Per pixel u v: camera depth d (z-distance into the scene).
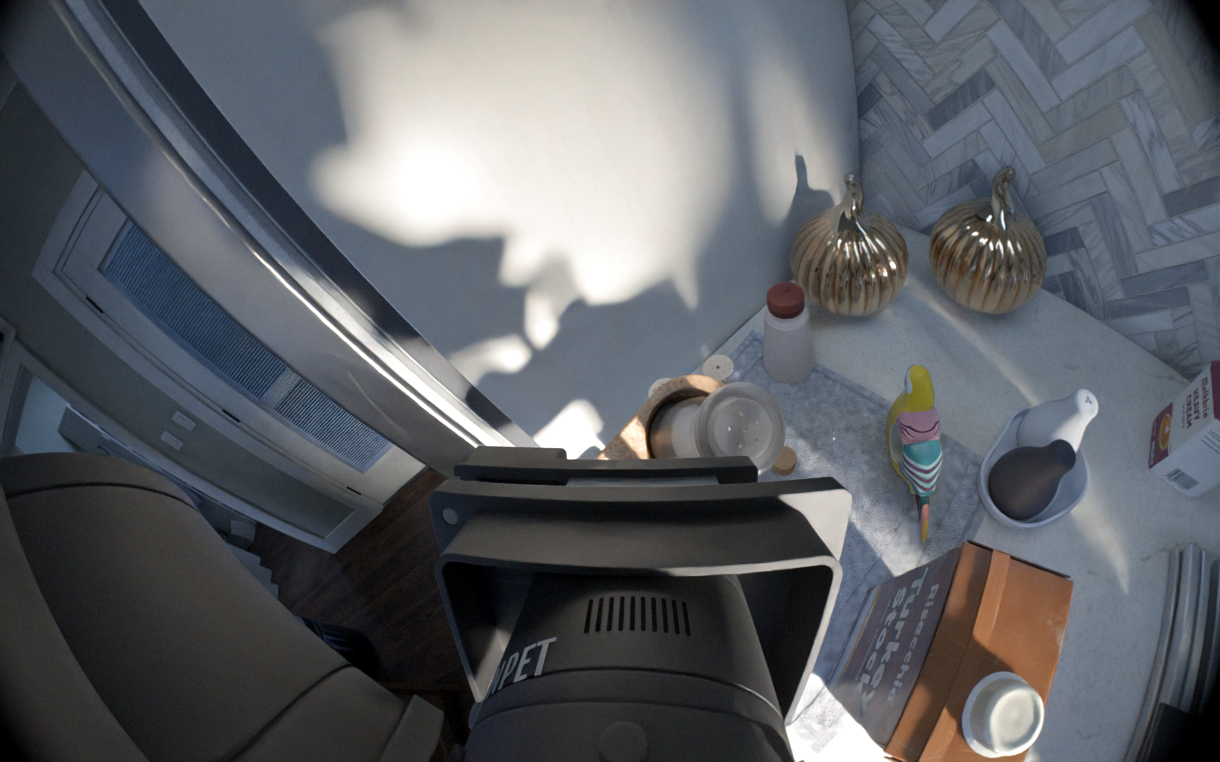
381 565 1.654
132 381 0.871
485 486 0.086
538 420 0.372
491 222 0.250
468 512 0.083
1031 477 0.164
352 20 0.137
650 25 0.219
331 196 0.185
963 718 0.062
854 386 0.342
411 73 0.172
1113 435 0.156
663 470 0.093
